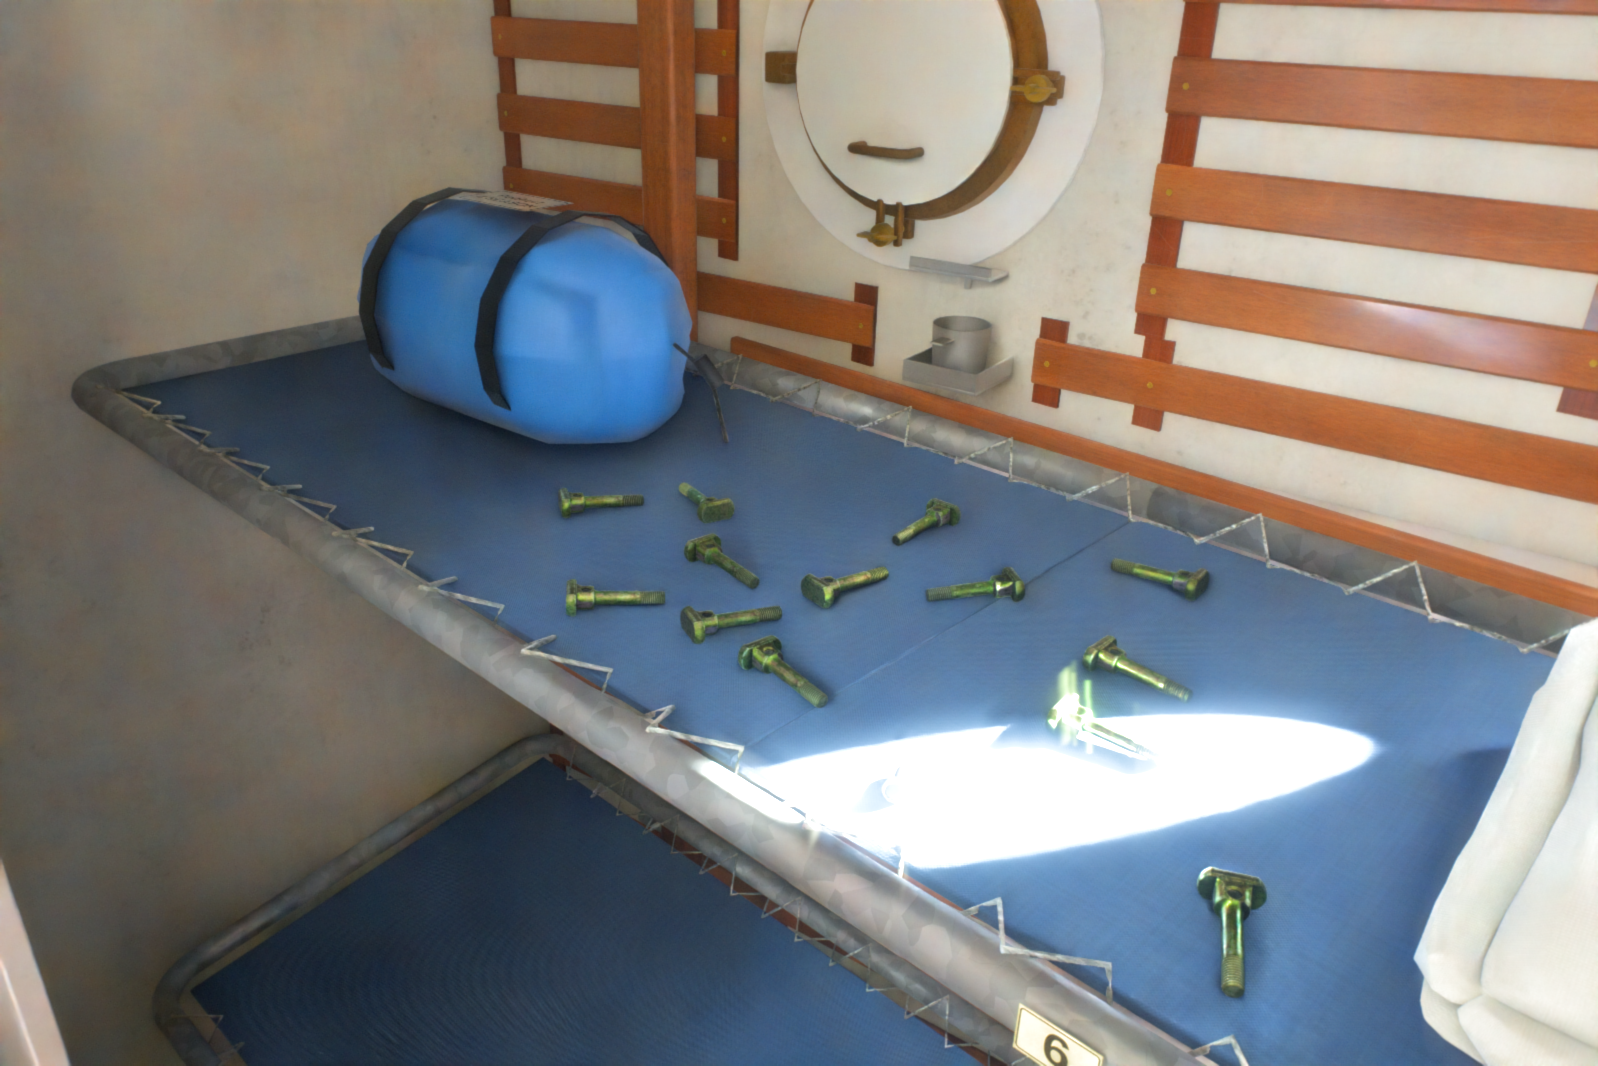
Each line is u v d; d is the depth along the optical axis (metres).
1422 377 1.078
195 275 1.409
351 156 1.501
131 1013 1.657
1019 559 0.928
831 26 1.248
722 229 1.473
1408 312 1.060
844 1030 1.413
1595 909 0.483
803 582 0.858
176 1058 1.735
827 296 1.424
